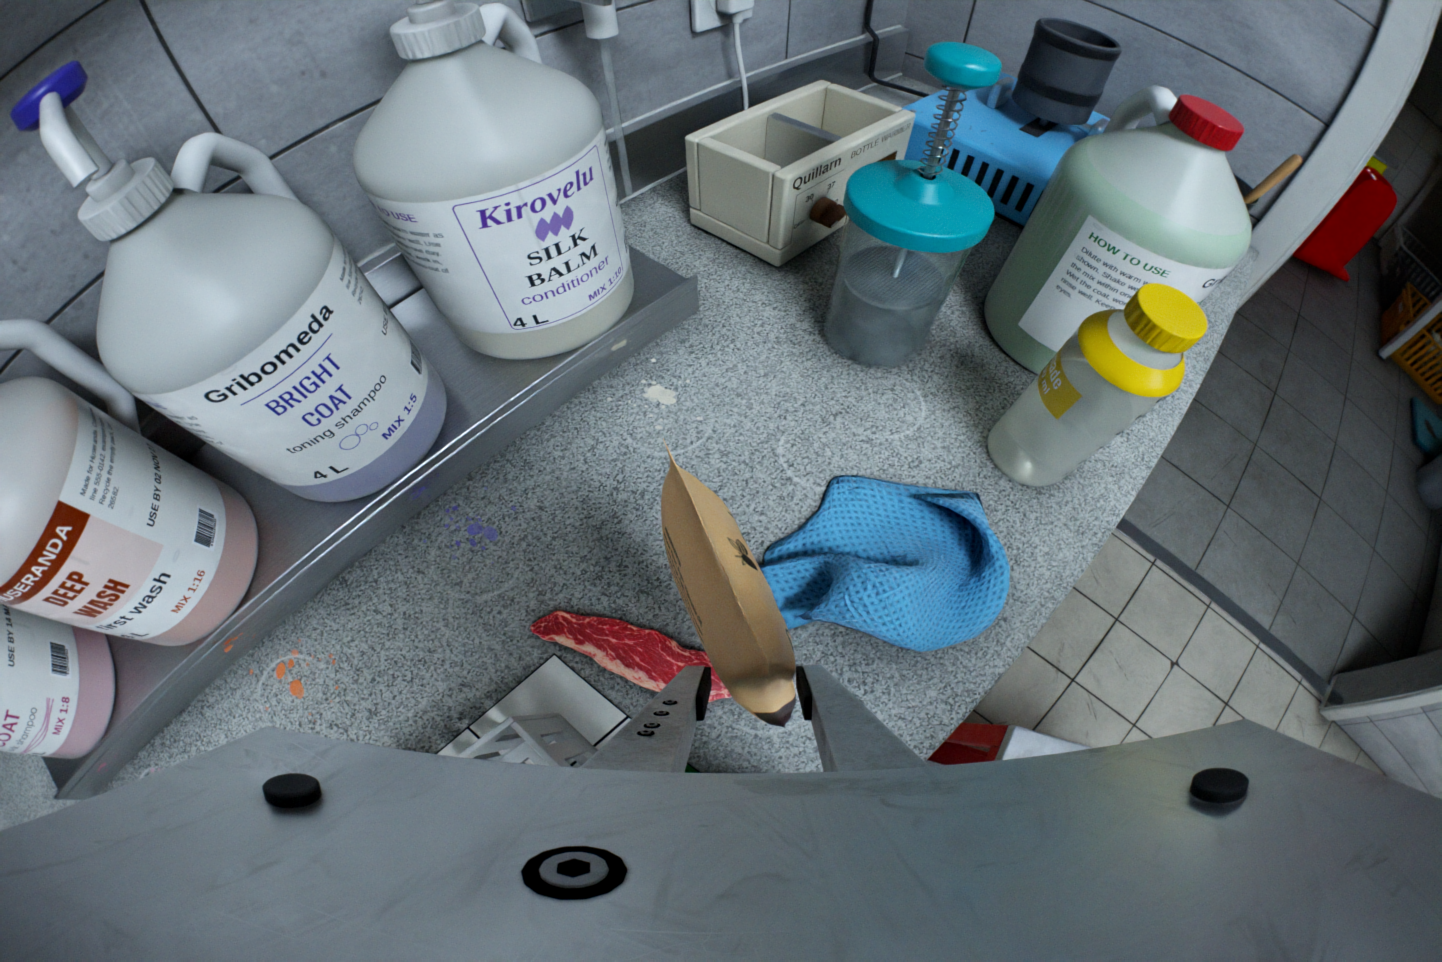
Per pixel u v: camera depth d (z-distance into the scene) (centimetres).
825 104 55.9
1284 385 154.7
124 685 34.3
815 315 53.8
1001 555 37.8
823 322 53.4
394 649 40.3
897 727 37.1
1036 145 55.1
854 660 39.5
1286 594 122.6
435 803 5.1
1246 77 44.2
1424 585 117.3
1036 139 55.8
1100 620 124.0
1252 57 41.2
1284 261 59.3
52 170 21.5
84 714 29.9
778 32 58.7
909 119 50.9
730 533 17.4
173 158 28.5
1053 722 113.8
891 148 53.1
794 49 62.9
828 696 14.8
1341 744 99.8
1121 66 55.9
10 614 25.9
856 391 49.7
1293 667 112.8
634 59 50.0
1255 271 63.3
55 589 22.9
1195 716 110.8
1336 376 156.8
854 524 43.5
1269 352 161.3
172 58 22.7
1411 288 151.7
